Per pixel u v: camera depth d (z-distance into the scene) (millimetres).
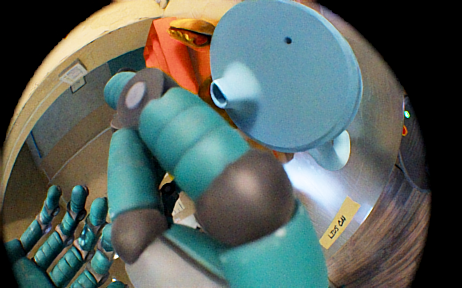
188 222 2793
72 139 958
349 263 785
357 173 87
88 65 212
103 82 844
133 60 880
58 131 744
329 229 155
